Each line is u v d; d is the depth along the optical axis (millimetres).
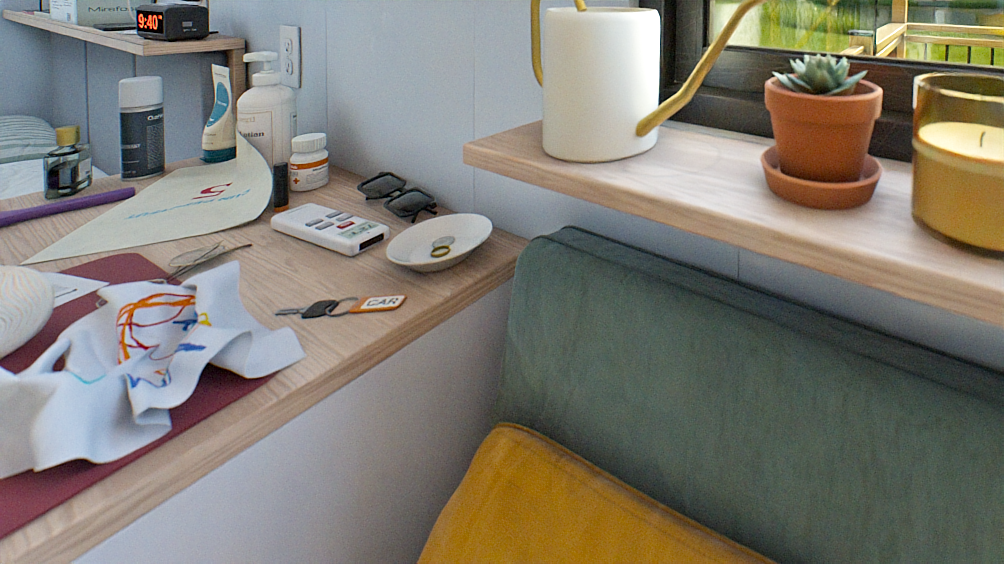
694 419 367
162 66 1020
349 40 773
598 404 405
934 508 293
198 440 323
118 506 289
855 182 306
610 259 459
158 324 401
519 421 443
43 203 650
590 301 431
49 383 304
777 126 331
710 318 388
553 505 353
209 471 324
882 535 300
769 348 360
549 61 388
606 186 343
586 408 409
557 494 360
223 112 808
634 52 389
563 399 421
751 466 342
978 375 338
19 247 545
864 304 397
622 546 323
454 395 487
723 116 473
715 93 488
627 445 386
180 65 969
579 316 432
